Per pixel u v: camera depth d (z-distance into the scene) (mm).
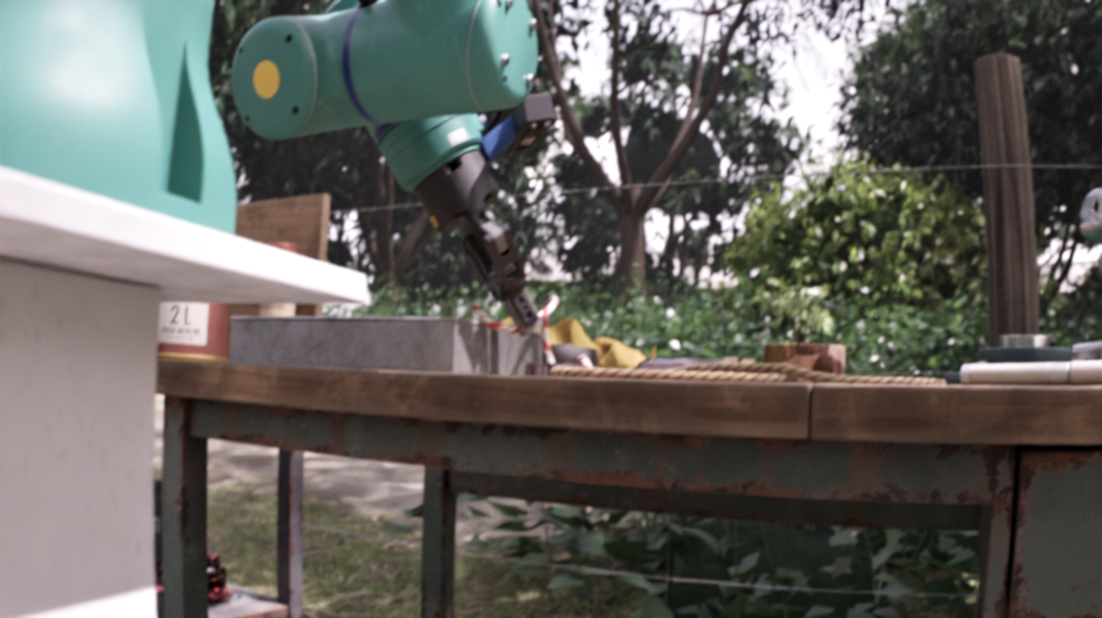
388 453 777
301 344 912
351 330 885
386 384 734
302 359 910
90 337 303
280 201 1620
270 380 797
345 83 718
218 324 1357
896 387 548
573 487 1263
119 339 320
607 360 1127
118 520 317
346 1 837
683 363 907
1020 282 1160
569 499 1265
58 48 249
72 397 293
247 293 360
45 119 239
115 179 258
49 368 281
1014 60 1190
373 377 741
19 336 266
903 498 576
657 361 924
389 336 865
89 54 258
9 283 261
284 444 837
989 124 1201
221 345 1366
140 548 329
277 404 792
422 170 851
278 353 924
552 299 931
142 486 332
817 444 608
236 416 872
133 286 328
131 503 325
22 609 261
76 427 295
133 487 327
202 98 313
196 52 320
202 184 300
